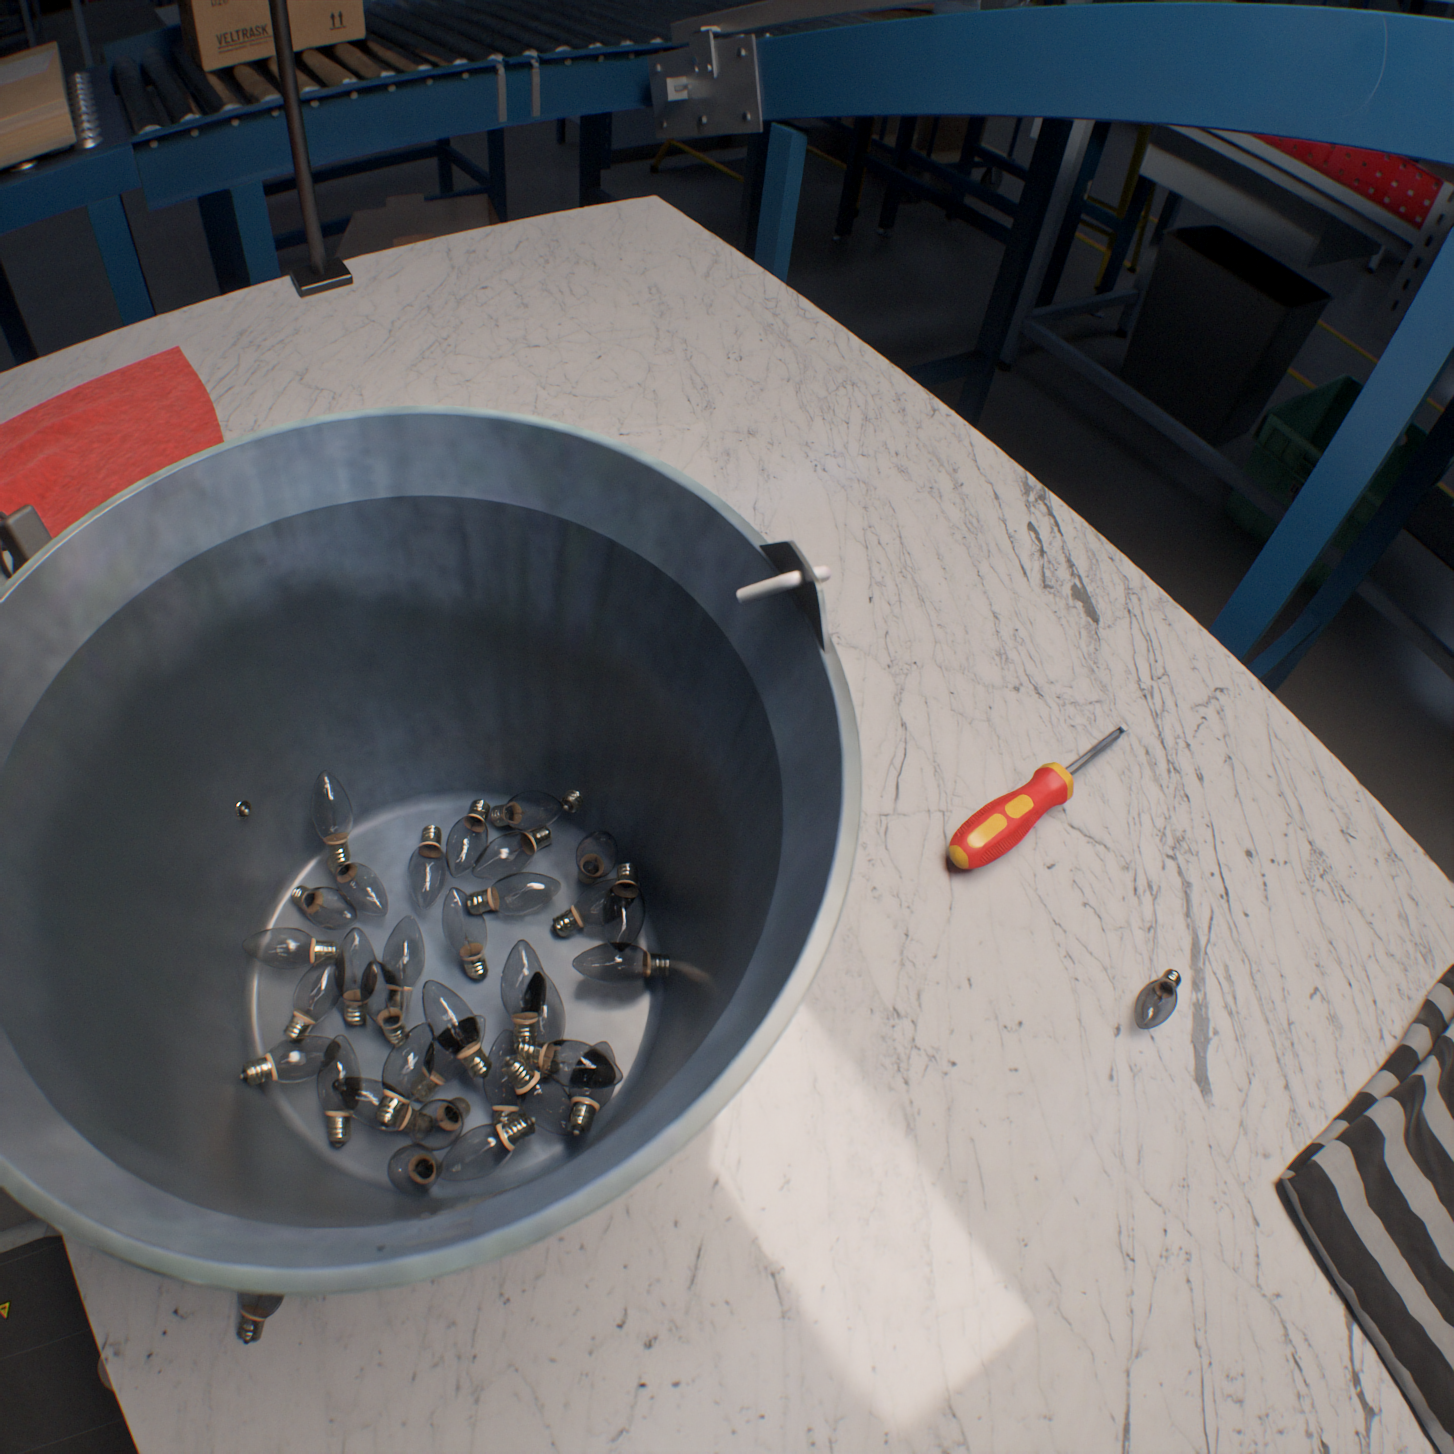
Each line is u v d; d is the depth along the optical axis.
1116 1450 0.316
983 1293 0.366
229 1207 0.209
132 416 0.719
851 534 0.689
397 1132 0.387
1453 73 0.466
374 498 0.371
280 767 0.428
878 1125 0.417
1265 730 0.603
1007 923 0.493
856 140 2.583
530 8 1.504
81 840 0.310
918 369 1.730
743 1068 0.205
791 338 0.874
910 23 0.878
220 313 0.845
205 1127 0.293
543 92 1.308
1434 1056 0.422
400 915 0.458
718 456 0.736
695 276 0.946
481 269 0.925
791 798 0.290
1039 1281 0.370
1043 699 0.601
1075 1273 0.372
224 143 1.076
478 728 0.470
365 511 0.374
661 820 0.429
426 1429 0.309
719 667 0.348
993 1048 0.445
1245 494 1.936
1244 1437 0.315
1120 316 2.651
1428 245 1.305
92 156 0.955
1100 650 0.637
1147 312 2.256
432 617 0.419
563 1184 0.196
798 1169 0.401
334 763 0.454
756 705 0.325
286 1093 0.391
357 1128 0.386
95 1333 0.307
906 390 0.832
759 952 0.257
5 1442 0.571
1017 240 1.605
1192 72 0.652
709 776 0.373
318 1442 0.298
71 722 0.307
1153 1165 0.407
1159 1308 0.360
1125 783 0.562
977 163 3.166
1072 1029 0.454
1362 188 1.373
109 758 0.329
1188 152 1.790
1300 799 0.566
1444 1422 0.295
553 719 0.453
